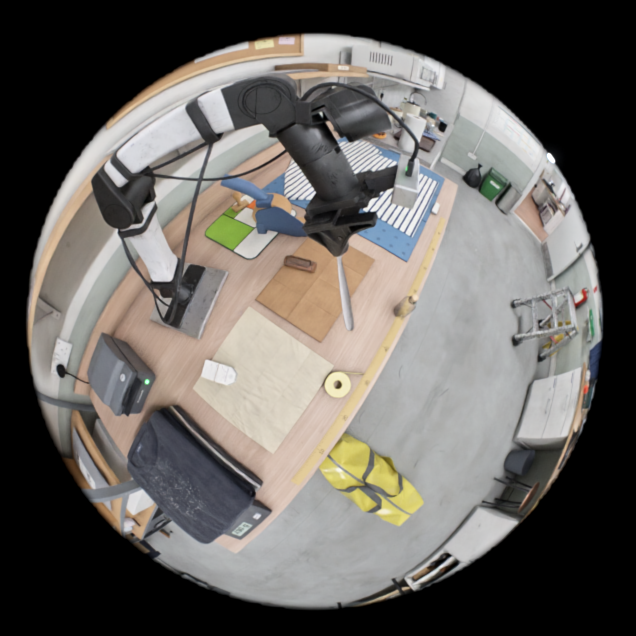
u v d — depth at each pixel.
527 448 1.003
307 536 0.968
